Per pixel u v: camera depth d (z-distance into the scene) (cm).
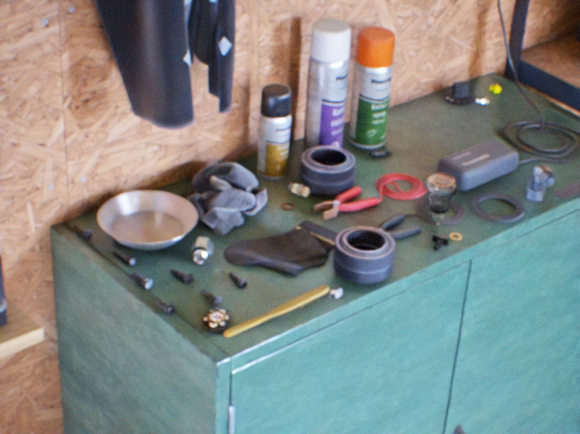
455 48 242.9
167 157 205.7
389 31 215.9
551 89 249.8
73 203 196.8
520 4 247.7
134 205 198.6
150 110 185.3
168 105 181.6
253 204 201.4
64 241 193.6
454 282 202.5
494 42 250.4
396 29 228.8
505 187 217.2
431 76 242.0
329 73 207.3
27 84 180.4
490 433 235.6
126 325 187.8
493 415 233.0
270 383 182.1
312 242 195.4
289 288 187.7
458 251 199.7
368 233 193.3
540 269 219.3
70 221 197.1
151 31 177.4
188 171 210.4
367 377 198.5
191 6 180.7
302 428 193.0
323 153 212.8
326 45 204.6
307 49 215.8
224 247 194.9
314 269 192.2
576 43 262.0
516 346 226.5
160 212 199.1
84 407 209.3
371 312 190.8
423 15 232.0
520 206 211.2
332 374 191.6
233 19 182.5
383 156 222.3
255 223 201.2
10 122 181.5
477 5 241.2
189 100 181.7
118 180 200.9
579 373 249.2
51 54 180.7
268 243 195.7
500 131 233.7
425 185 215.4
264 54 209.5
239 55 205.8
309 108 212.3
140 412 194.4
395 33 229.1
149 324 182.3
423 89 242.2
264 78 212.1
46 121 185.8
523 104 243.6
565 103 248.4
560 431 255.9
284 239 197.0
